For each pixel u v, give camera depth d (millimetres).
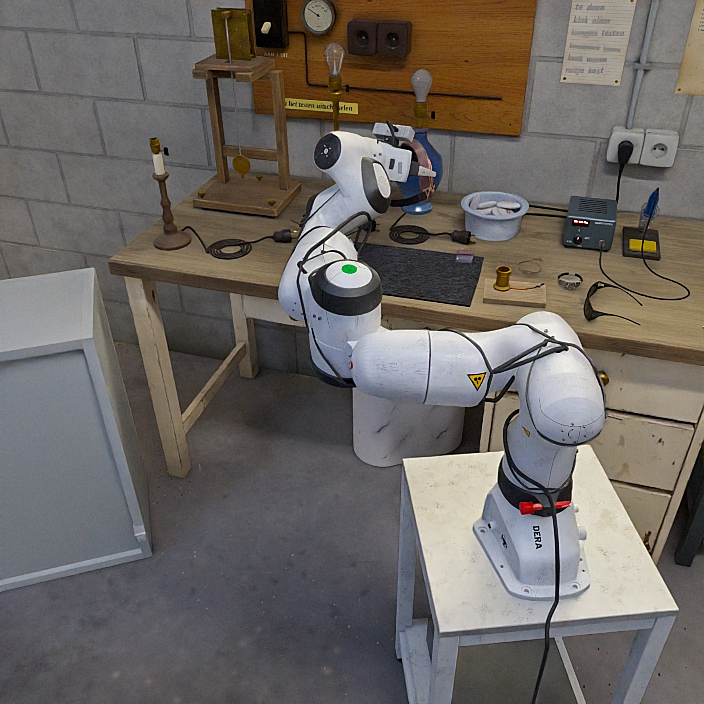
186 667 1744
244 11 1780
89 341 1587
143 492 2090
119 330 2886
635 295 1630
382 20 1887
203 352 2812
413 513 1277
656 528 1806
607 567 1169
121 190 2487
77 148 2444
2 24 2262
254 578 1956
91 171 2480
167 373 2059
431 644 1556
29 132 2467
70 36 2214
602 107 1865
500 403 1733
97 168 2466
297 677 1719
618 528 1236
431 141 2055
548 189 2031
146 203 2486
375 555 2015
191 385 2675
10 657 1772
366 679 1713
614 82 1822
